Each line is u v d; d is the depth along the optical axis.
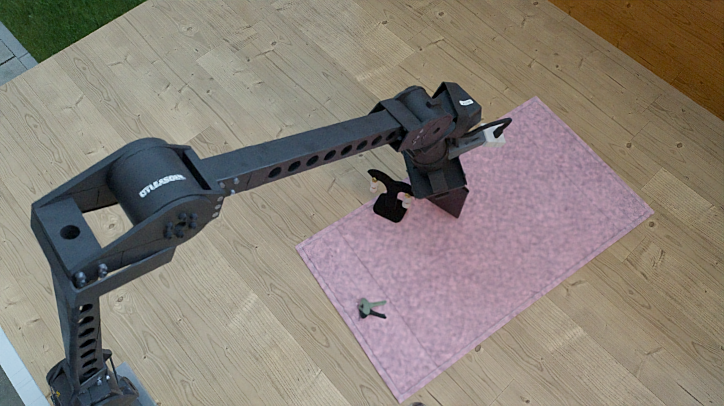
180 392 0.904
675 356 0.931
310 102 1.163
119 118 1.144
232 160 0.565
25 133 1.127
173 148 0.533
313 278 0.991
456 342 0.937
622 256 1.011
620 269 1.000
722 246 1.020
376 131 0.690
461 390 0.906
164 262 0.539
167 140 1.121
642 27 1.151
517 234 1.025
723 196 1.066
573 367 0.923
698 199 1.063
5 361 0.929
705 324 0.955
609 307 0.968
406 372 0.915
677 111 1.155
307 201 1.060
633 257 1.010
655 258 1.009
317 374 0.917
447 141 0.893
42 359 0.927
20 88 1.178
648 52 1.177
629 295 0.978
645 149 1.113
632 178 1.083
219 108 1.156
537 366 0.924
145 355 0.930
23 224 1.037
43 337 0.944
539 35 1.247
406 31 1.251
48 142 1.118
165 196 0.483
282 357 0.929
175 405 0.895
